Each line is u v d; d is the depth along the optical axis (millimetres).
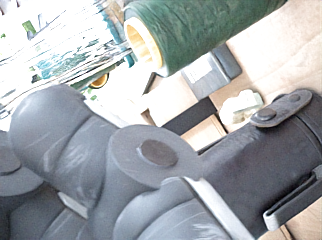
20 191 119
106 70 856
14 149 109
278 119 344
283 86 404
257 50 409
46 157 104
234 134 359
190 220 89
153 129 110
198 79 504
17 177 123
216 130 566
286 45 367
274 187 329
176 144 108
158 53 293
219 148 350
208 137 562
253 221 327
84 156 101
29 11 5810
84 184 101
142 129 108
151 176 96
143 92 753
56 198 125
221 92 525
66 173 103
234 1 298
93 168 100
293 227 559
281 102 361
